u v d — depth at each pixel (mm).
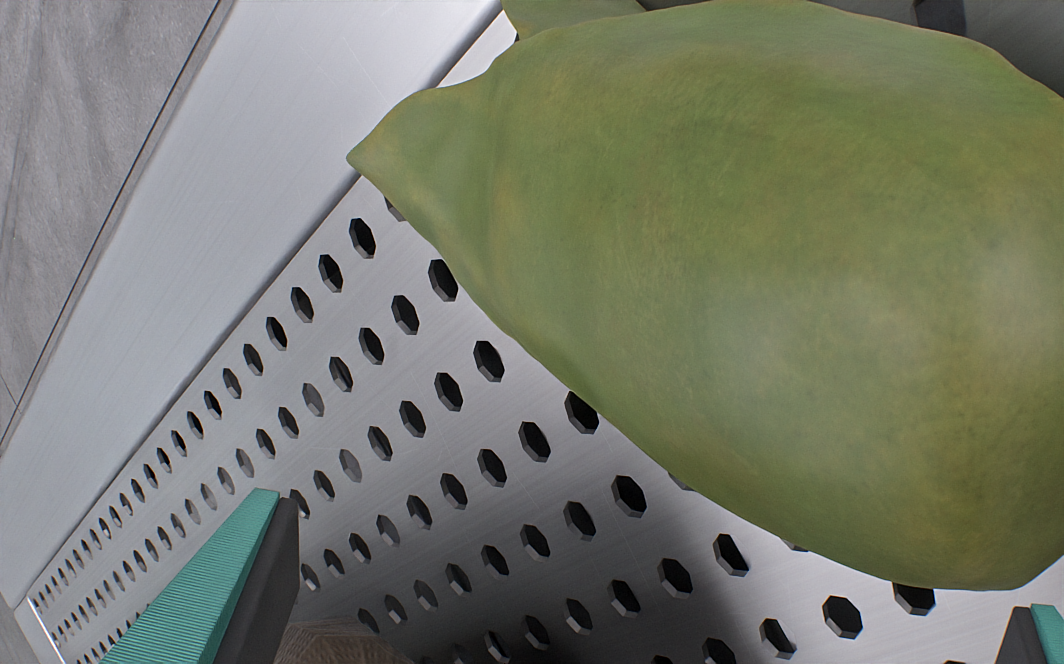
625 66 164
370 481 341
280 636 110
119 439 457
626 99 159
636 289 151
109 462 475
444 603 340
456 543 323
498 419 290
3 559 660
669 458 160
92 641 597
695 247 141
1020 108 127
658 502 263
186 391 399
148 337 403
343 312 317
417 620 354
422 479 322
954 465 120
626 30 172
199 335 376
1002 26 171
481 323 280
